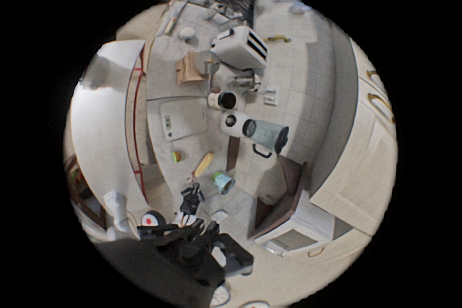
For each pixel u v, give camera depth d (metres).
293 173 0.422
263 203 0.773
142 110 0.733
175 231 0.068
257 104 0.596
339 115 0.184
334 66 0.142
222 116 0.536
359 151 0.086
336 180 0.152
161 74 0.221
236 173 0.981
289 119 0.483
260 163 0.735
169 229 0.076
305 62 0.261
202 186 0.706
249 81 0.367
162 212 0.602
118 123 0.243
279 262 0.304
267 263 0.318
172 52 0.189
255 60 0.295
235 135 0.542
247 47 0.217
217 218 0.656
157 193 0.755
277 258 0.342
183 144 0.450
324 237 0.128
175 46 0.176
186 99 0.357
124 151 0.316
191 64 0.209
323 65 0.192
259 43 0.242
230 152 0.757
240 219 0.687
